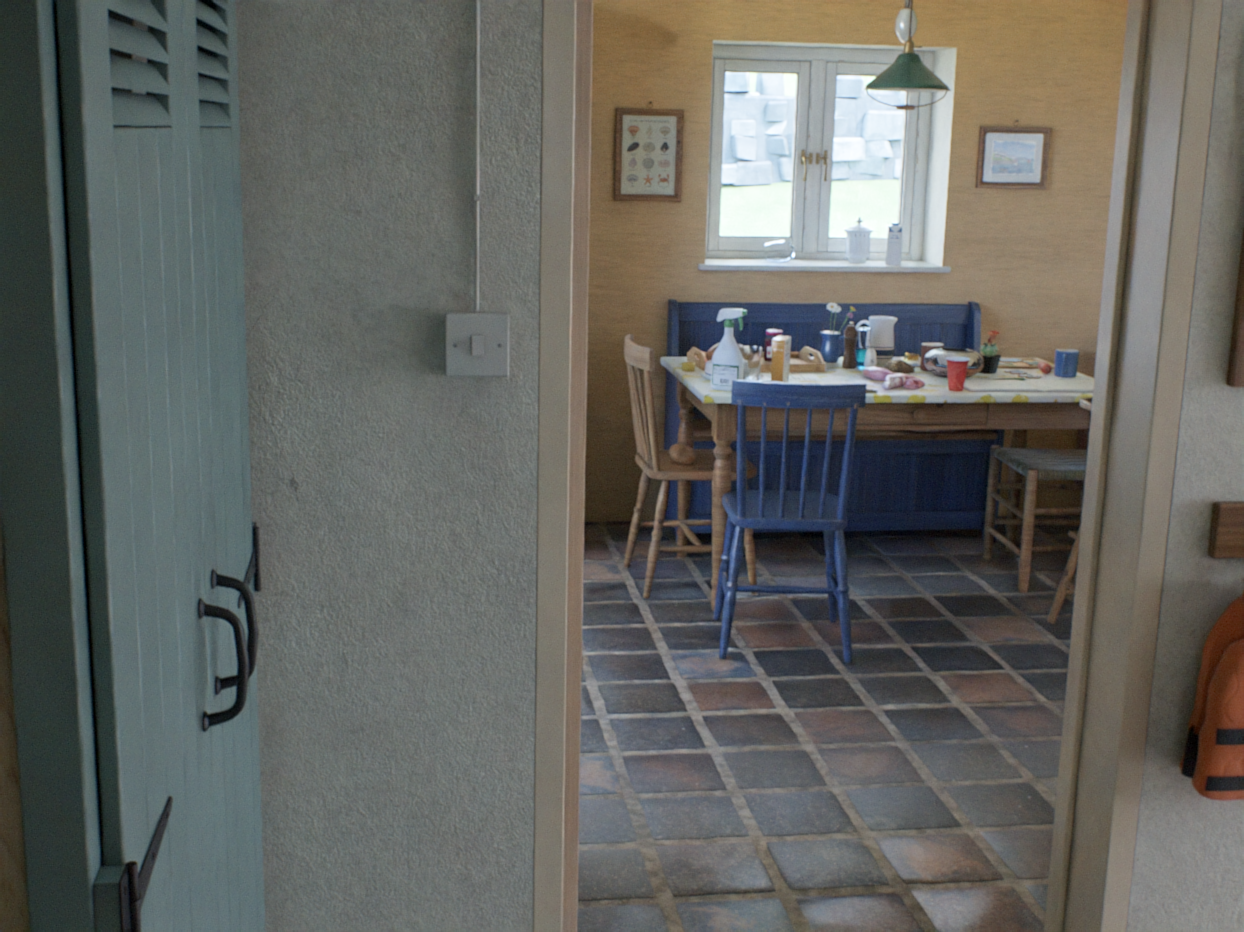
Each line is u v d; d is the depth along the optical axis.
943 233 6.244
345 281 2.016
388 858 2.205
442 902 2.232
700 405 5.360
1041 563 5.822
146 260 1.221
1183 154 2.138
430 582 2.123
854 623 5.052
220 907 1.655
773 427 5.036
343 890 2.206
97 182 1.027
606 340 6.139
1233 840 2.397
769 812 3.624
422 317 2.041
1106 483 2.365
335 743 2.155
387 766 2.174
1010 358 5.821
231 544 1.791
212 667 1.608
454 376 2.039
